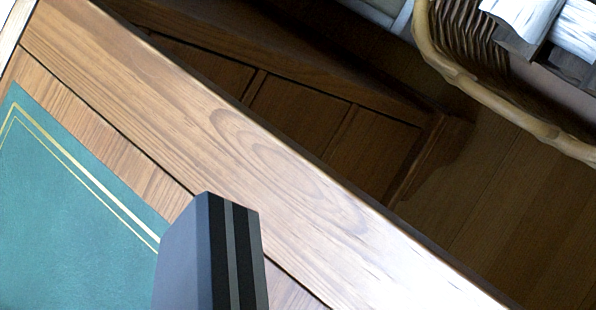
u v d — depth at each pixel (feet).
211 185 1.364
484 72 3.271
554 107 3.498
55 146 1.564
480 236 3.666
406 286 1.172
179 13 1.994
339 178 1.278
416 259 1.168
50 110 1.584
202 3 2.516
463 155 3.748
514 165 3.619
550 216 3.511
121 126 1.481
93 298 1.474
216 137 1.369
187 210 0.584
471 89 2.646
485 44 3.407
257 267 0.553
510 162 3.630
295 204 1.279
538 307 3.493
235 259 0.546
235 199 1.337
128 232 1.445
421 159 3.456
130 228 1.443
